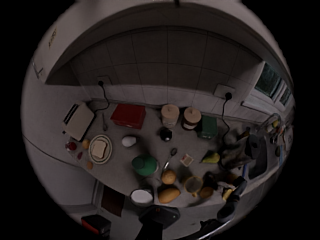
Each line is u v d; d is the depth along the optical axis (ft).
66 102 1.538
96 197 2.225
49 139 0.865
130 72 1.374
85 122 1.603
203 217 1.389
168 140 1.537
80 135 1.461
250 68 0.659
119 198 2.489
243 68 0.735
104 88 1.855
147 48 0.984
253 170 1.009
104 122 1.863
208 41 0.698
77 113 1.355
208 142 1.435
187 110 1.470
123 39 0.888
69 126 1.156
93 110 2.138
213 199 0.718
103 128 1.732
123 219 1.545
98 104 2.271
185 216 1.724
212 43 0.697
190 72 1.143
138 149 1.469
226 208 0.256
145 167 0.703
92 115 1.817
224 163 0.987
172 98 1.665
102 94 2.076
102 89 1.902
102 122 1.866
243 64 0.690
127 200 2.480
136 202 0.618
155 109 2.004
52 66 0.227
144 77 1.411
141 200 0.642
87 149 1.428
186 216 1.712
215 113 1.676
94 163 1.252
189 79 1.243
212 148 1.350
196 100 1.547
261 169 0.705
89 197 1.939
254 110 1.173
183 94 1.518
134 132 1.683
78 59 1.169
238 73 0.840
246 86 0.916
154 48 0.970
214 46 0.718
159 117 1.866
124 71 1.374
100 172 1.152
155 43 0.907
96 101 2.369
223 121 1.592
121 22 0.207
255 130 1.312
